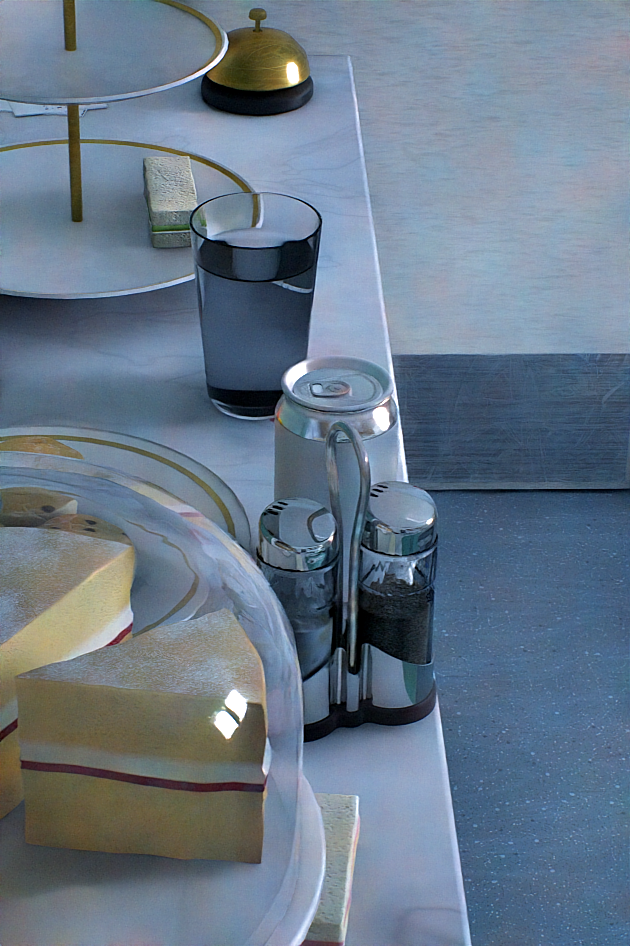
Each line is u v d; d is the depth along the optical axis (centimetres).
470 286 315.8
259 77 188.4
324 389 127.3
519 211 310.4
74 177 164.8
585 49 299.2
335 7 295.2
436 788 118.0
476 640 302.6
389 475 128.4
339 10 295.4
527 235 312.2
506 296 316.7
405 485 119.1
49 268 160.3
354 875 112.4
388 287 315.4
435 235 311.7
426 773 119.0
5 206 168.5
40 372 153.5
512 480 331.4
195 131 186.9
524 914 259.0
